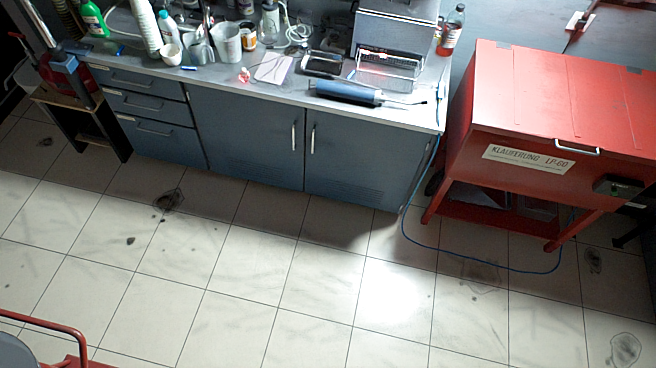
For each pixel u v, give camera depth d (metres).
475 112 1.703
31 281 2.221
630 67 1.893
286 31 2.016
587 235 2.531
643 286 2.376
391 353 2.118
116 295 2.204
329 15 2.078
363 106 1.784
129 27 1.976
